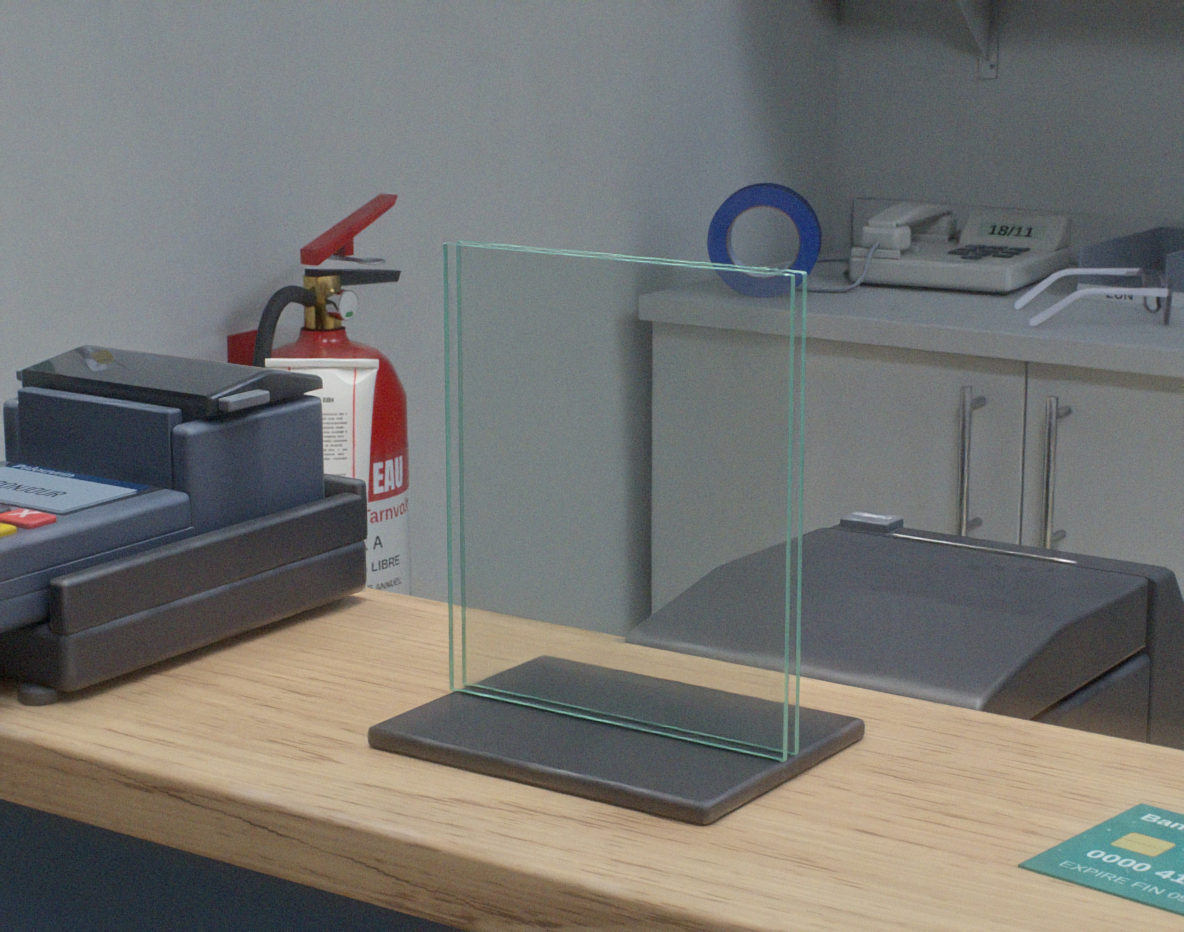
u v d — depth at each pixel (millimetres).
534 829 597
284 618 773
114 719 678
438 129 2472
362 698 695
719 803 600
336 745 656
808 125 3071
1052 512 2489
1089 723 919
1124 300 2680
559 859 578
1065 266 2874
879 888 560
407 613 778
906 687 857
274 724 673
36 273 2059
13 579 678
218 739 661
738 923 545
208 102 2200
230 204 2240
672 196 2838
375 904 607
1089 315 2597
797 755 631
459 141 2502
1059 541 2534
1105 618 919
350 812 608
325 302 2195
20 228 2038
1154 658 966
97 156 2099
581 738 643
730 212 2704
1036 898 554
